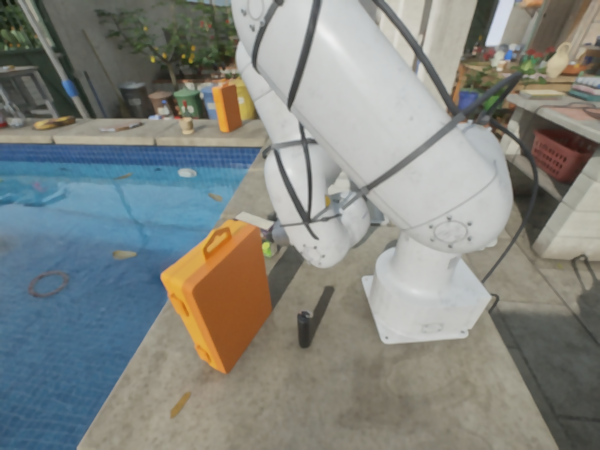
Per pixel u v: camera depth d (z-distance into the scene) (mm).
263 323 416
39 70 3382
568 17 5552
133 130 1237
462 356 369
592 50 3470
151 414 323
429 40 2119
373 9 247
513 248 1870
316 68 169
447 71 2158
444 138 168
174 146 1184
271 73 190
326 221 309
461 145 170
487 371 353
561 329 1376
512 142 2153
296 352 379
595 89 1810
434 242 209
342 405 325
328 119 185
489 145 228
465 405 322
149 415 322
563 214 1622
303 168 296
